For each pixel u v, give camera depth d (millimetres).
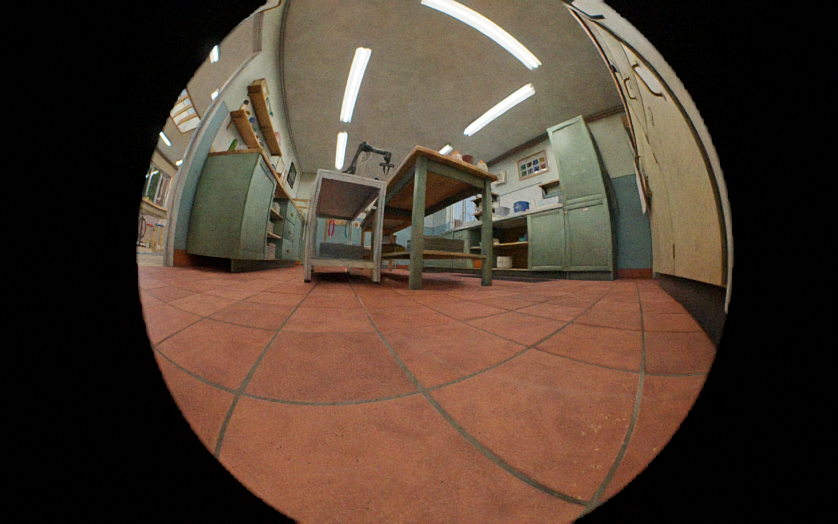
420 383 184
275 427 59
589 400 102
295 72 1127
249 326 214
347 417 107
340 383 158
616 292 680
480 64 1434
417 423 115
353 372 187
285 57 791
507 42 972
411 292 916
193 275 342
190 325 88
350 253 1200
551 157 2505
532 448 72
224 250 680
